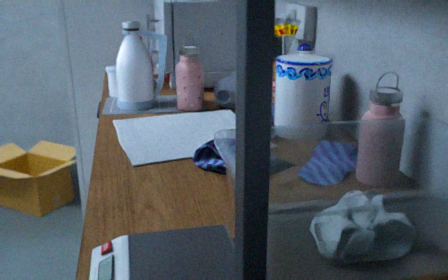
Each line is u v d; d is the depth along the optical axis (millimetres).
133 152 965
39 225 2477
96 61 1755
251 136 392
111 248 606
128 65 1222
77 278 580
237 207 403
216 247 598
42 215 2565
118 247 608
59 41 2998
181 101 1241
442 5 745
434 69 774
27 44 2967
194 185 826
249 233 423
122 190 808
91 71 1763
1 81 3009
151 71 1261
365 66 994
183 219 714
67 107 3144
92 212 736
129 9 1718
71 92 1776
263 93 382
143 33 1227
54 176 2597
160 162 925
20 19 2913
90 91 1787
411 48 831
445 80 749
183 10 1364
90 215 727
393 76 893
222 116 1201
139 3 1718
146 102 1262
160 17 1432
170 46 1391
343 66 1095
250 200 412
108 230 685
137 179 850
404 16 846
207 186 823
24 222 2508
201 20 1383
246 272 437
